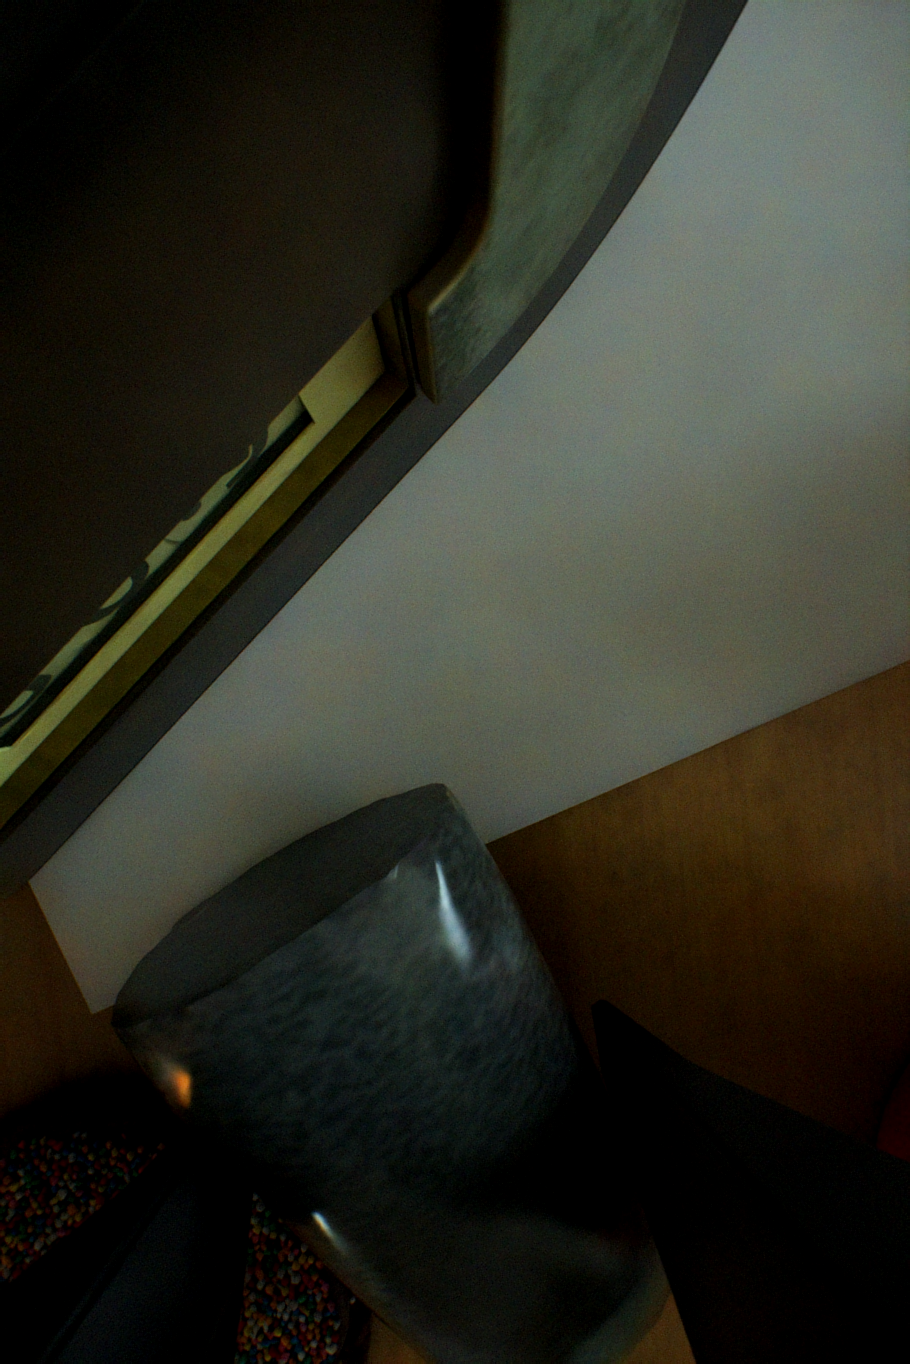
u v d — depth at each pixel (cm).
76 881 11.6
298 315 5.2
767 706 12.1
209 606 8.7
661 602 11.9
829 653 12.1
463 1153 8.2
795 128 11.5
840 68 11.5
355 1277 8.5
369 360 8.0
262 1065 7.6
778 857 12.3
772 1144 6.9
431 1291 8.4
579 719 11.9
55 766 8.7
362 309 5.9
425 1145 8.1
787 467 11.9
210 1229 8.7
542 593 11.8
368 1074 7.8
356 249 5.2
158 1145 10.9
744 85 11.5
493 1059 8.5
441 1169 8.1
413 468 11.5
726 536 11.9
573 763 12.0
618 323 11.6
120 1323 6.6
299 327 5.4
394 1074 7.9
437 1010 8.1
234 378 5.2
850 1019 12.6
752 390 11.8
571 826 12.1
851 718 12.2
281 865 10.5
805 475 11.9
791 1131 7.1
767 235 11.6
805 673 12.1
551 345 11.5
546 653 11.8
